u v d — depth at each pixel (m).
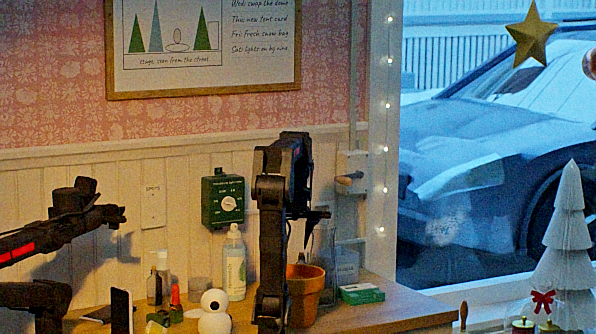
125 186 2.991
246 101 3.130
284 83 3.161
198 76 3.033
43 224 2.602
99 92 2.913
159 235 3.064
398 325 2.900
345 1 3.234
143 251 3.050
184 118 3.045
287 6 3.132
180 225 3.091
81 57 2.873
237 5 3.055
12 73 2.793
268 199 2.530
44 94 2.842
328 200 3.300
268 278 2.575
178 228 3.089
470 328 3.642
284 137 2.710
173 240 3.088
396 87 3.352
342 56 3.261
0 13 2.753
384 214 3.409
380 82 3.320
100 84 2.911
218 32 3.041
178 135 3.045
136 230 3.028
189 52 3.008
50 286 2.610
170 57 2.984
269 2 3.102
